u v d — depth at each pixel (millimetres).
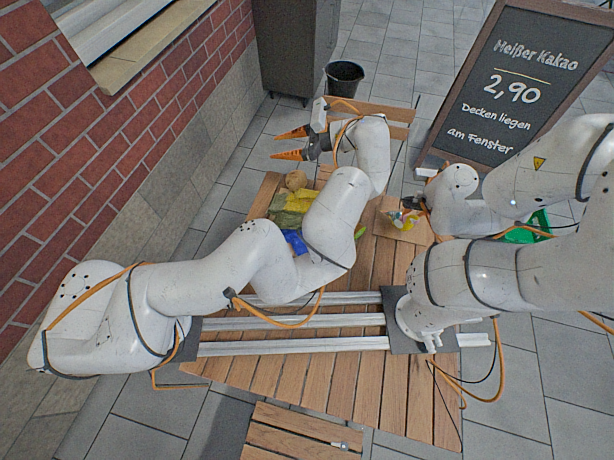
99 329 355
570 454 1175
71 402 1146
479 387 1296
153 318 369
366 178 464
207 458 1132
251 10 1823
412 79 2637
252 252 347
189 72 1372
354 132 608
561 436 1207
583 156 271
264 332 704
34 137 790
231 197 1834
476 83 1524
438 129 1752
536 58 1358
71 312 382
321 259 402
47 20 754
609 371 1350
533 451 1177
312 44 1910
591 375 1338
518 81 1441
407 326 677
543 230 1651
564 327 1454
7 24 677
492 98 1535
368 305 750
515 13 1294
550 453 1175
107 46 1026
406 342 668
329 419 1213
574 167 280
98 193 1036
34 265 875
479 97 1558
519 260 324
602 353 1392
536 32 1302
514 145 1629
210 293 350
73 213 959
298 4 1722
